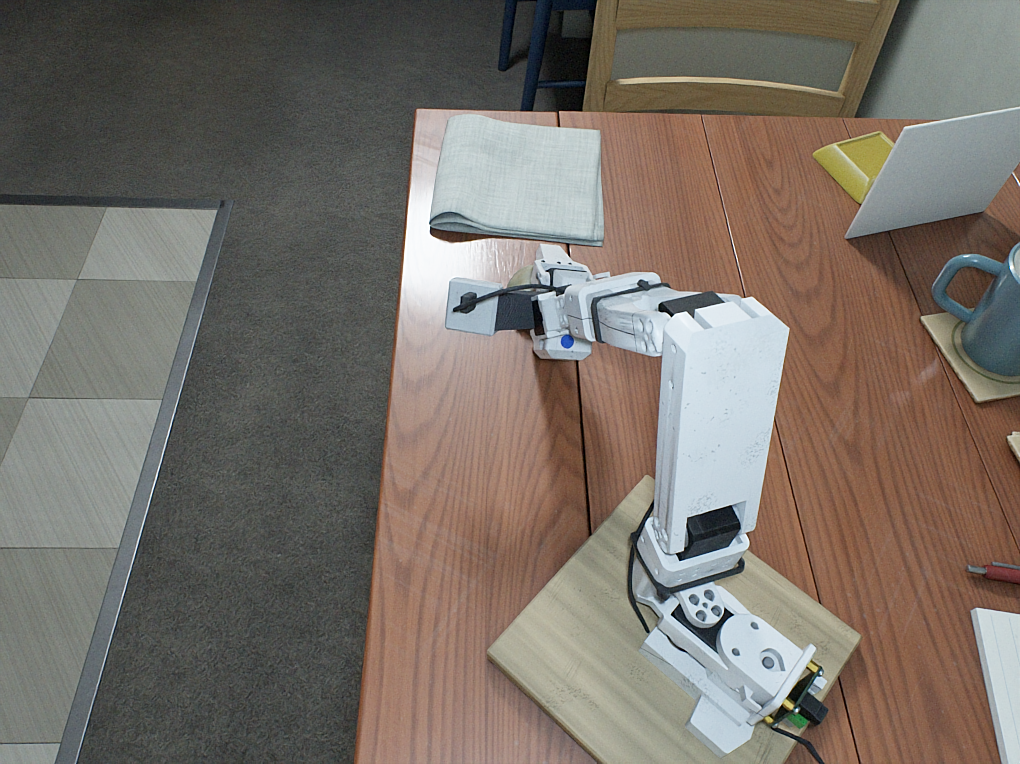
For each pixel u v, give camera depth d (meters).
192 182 1.859
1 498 1.379
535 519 0.582
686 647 0.472
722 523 0.419
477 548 0.567
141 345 1.580
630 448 0.620
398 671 0.516
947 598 0.559
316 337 1.608
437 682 0.513
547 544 0.571
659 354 0.379
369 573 1.325
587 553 0.554
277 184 1.867
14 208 1.787
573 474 0.605
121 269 1.695
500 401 0.641
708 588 0.463
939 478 0.616
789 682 0.430
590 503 0.591
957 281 0.739
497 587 0.551
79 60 2.114
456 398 0.642
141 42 2.173
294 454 1.450
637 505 0.577
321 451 1.456
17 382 1.518
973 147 0.705
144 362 1.556
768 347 0.357
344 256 1.741
